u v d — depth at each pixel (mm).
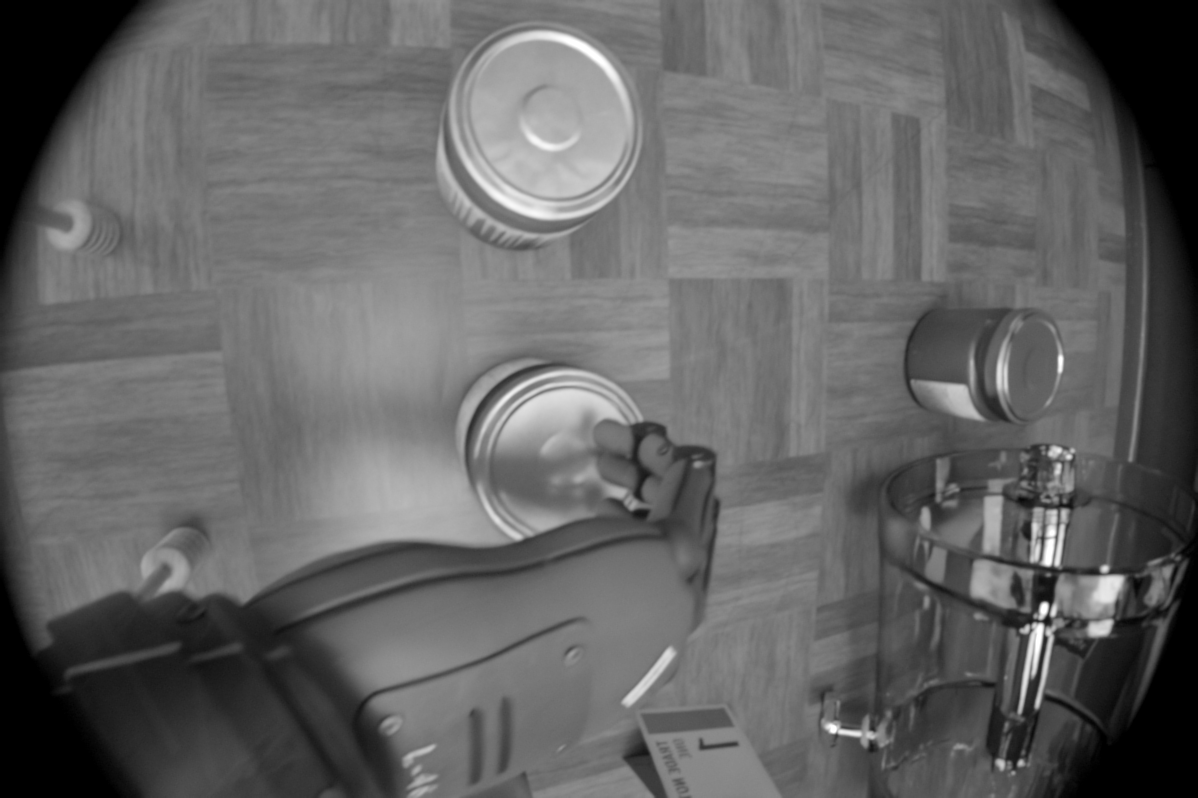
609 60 178
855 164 304
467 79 164
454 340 247
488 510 189
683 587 108
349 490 241
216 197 207
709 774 276
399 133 226
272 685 58
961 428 364
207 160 203
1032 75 348
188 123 198
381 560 82
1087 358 410
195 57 194
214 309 213
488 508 189
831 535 337
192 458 218
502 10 231
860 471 338
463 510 260
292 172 215
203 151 202
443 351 246
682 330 283
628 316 272
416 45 222
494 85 168
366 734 71
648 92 259
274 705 56
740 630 325
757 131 281
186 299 209
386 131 224
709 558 142
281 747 54
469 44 229
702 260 281
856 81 297
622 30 250
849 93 296
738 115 276
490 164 172
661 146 265
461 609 80
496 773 89
